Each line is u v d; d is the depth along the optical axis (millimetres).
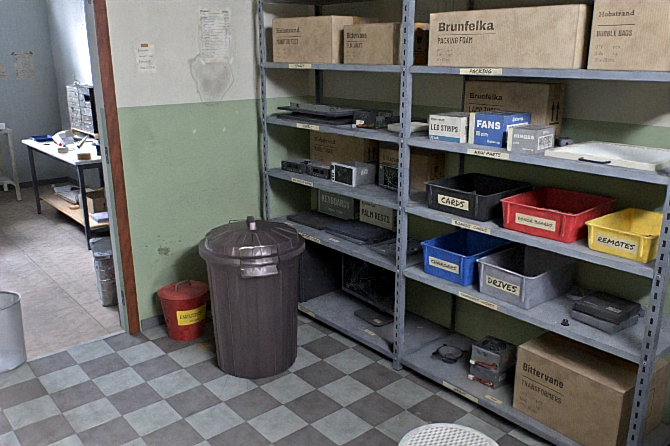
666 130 2299
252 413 2703
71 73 6659
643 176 1943
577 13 2064
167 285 3429
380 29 2786
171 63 3276
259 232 2875
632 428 2131
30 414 2702
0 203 6438
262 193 3859
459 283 2695
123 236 3297
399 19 3222
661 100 2293
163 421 2647
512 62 2281
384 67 2734
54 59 7032
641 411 2094
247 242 2795
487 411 2712
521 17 2219
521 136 2325
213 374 3030
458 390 2756
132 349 3285
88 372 3053
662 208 2364
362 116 3048
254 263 2752
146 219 3376
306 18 3179
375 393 2857
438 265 2763
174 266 3556
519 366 2533
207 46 3390
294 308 3019
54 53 6990
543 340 2566
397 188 3043
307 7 3778
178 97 3345
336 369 3072
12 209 6190
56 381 2970
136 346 3318
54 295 4013
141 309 3476
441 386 2915
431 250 2772
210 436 2543
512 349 2767
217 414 2697
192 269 3641
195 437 2537
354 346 3310
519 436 2537
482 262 2550
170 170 3408
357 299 3734
